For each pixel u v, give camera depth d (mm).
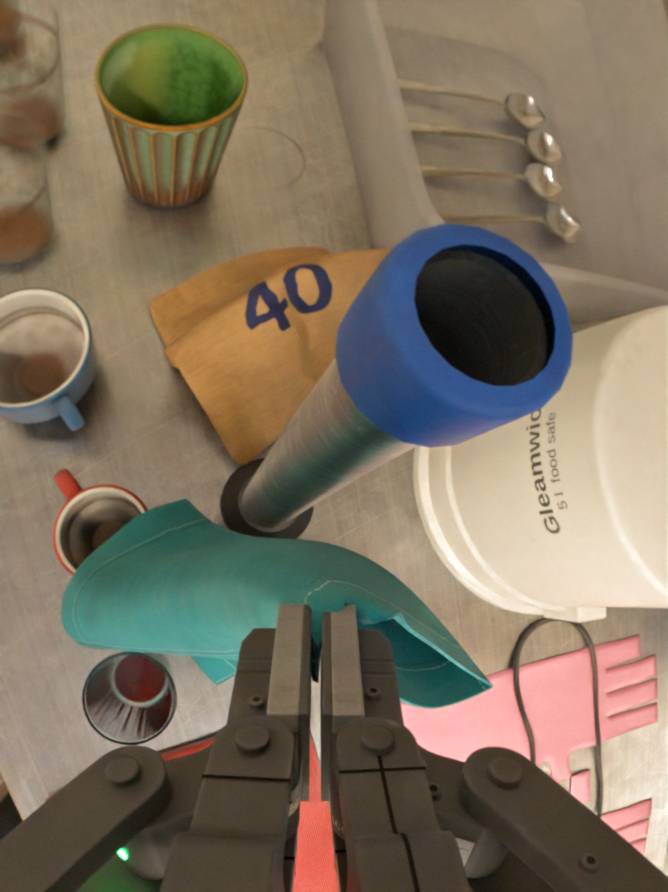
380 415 105
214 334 229
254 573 142
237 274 253
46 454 276
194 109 157
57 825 65
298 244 254
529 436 252
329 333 263
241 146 201
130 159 162
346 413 123
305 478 190
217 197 220
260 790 71
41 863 61
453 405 89
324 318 251
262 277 222
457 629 428
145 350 265
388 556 384
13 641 322
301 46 160
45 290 188
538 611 431
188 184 192
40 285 217
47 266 212
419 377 84
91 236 210
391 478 357
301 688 85
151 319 255
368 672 96
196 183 195
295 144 209
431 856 61
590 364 203
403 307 75
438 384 85
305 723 83
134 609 218
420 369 83
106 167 184
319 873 480
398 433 111
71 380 221
